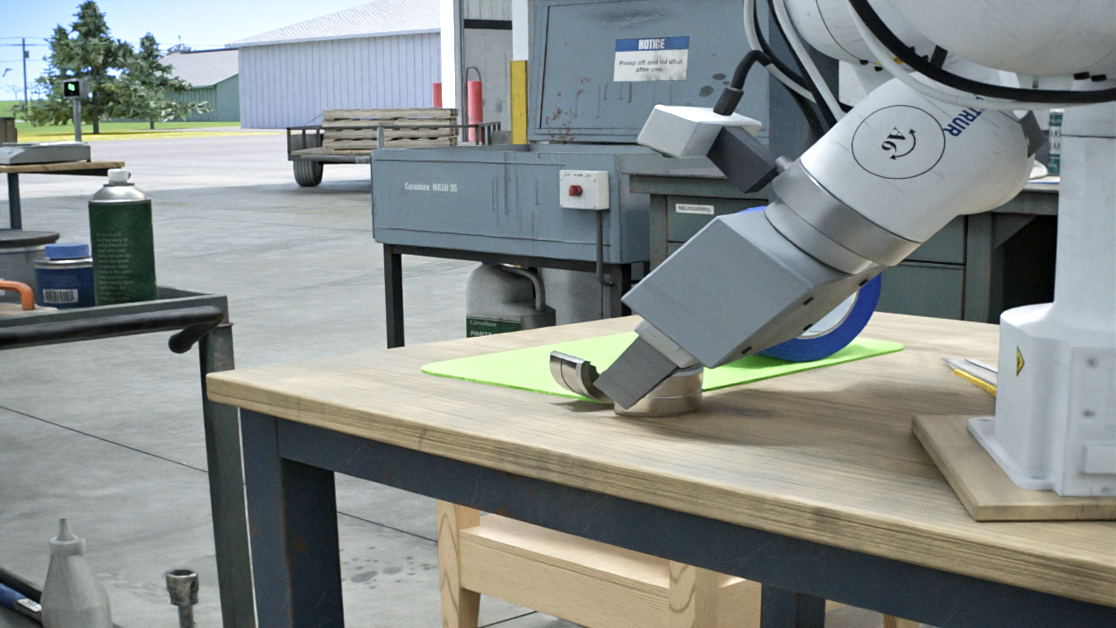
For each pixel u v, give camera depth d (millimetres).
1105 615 545
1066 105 572
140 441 3999
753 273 697
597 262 3554
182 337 1607
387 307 4215
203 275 8010
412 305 6714
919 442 722
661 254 3310
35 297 1789
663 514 697
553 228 3677
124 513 3275
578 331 1090
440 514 2227
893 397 835
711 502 655
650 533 705
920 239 724
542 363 944
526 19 4483
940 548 575
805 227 725
